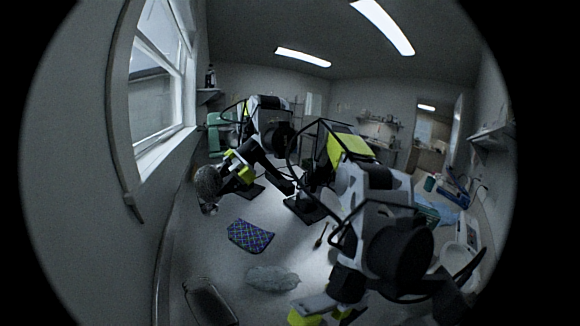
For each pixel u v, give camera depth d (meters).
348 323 0.096
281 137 0.256
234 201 0.594
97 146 0.109
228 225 0.459
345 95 3.372
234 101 3.167
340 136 0.230
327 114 4.219
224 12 0.907
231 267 0.307
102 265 0.065
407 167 3.062
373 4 0.424
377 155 2.726
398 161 2.201
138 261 0.157
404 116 1.919
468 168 0.542
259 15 1.020
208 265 0.301
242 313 0.189
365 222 0.101
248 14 0.993
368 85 2.592
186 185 0.660
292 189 0.357
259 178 0.809
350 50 1.546
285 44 1.797
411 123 1.794
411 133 1.826
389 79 2.011
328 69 2.766
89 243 0.059
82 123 0.070
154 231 0.268
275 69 3.171
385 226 0.100
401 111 1.961
